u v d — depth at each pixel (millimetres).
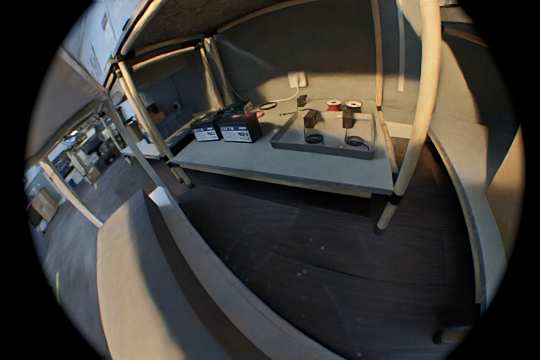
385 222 366
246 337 186
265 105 878
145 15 196
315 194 587
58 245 669
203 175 855
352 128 490
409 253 332
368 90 653
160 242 267
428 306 207
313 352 156
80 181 2316
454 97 421
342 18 465
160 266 216
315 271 387
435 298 211
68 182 1991
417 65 447
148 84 698
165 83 1146
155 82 792
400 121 669
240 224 562
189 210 672
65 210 1330
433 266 273
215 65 878
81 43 1015
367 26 444
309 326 281
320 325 276
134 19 200
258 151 514
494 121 310
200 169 585
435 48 103
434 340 129
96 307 299
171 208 478
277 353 162
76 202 313
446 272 241
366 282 324
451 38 261
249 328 201
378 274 327
